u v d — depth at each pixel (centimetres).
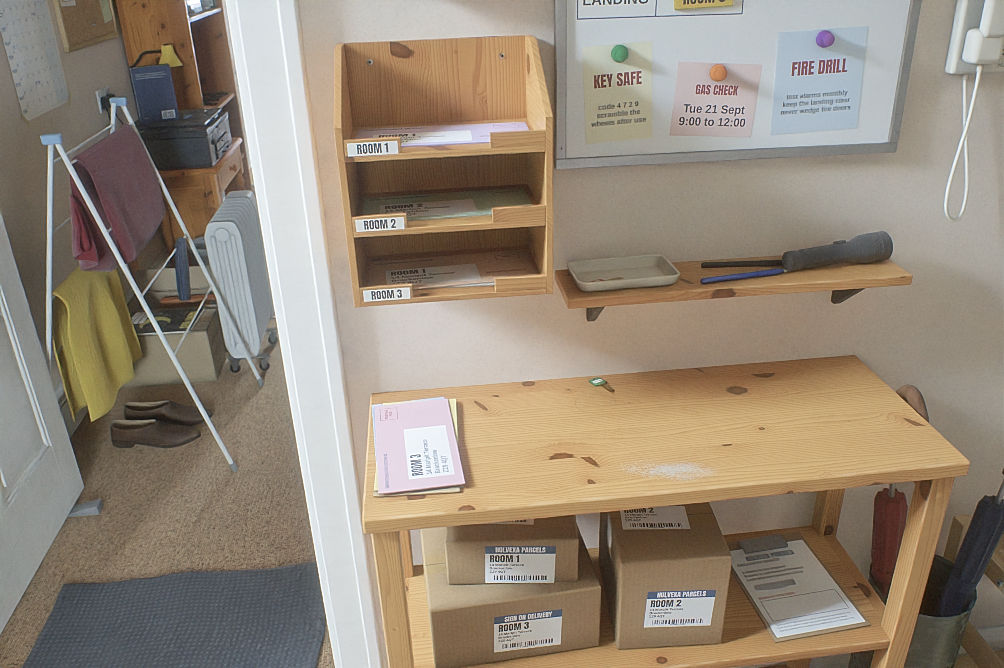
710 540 119.3
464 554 116.9
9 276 214.7
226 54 437.2
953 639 137.1
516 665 121.0
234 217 296.3
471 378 129.9
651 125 114.2
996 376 141.4
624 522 123.4
